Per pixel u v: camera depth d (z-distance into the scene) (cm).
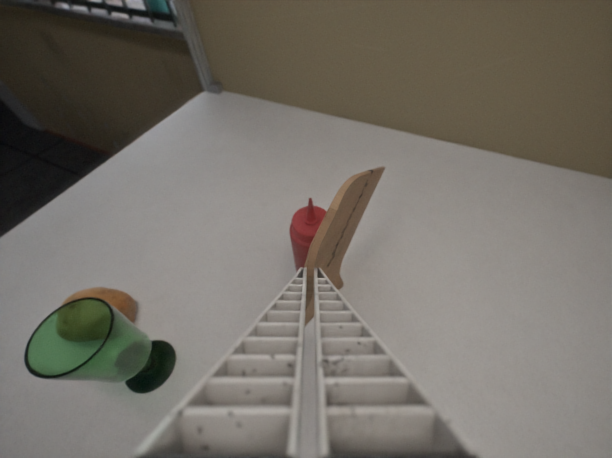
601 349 37.7
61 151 210.1
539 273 44.8
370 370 8.0
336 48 61.1
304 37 62.1
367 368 7.9
